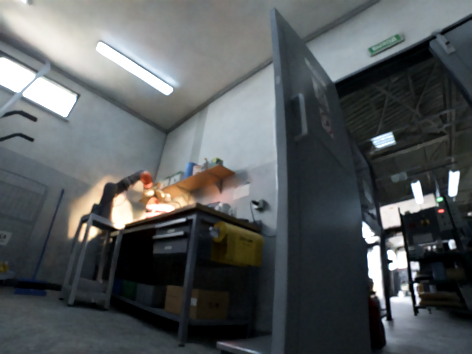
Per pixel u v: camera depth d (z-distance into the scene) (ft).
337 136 4.609
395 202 23.252
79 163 9.778
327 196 3.226
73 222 8.868
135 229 6.962
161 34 8.409
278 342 1.765
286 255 2.128
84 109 10.547
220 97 11.171
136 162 12.143
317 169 3.214
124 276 9.819
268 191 6.659
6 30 8.044
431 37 4.615
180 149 11.909
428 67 17.577
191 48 9.017
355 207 4.226
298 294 2.069
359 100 20.723
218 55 9.286
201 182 8.696
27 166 7.963
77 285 5.812
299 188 2.636
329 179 3.481
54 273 7.646
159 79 10.530
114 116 11.802
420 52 4.976
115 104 12.009
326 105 4.688
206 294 4.781
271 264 5.586
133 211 11.238
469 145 27.515
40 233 7.710
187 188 9.280
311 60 5.150
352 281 3.211
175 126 13.536
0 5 7.253
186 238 4.861
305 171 2.888
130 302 5.822
